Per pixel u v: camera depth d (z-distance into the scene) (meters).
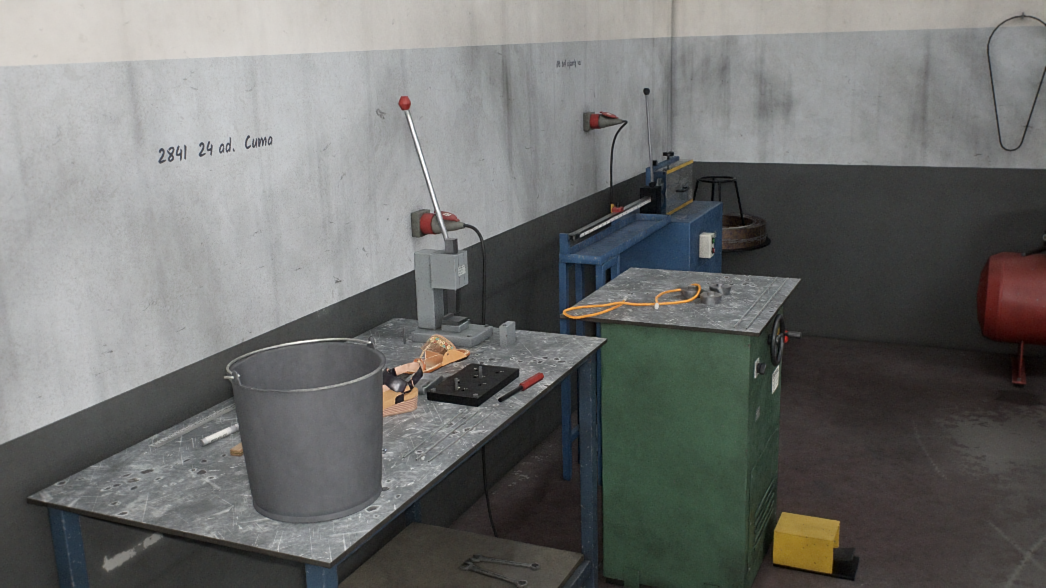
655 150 5.735
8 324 1.978
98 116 2.139
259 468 1.873
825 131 5.638
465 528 3.734
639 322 2.980
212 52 2.434
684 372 3.045
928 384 5.085
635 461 3.183
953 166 5.413
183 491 2.032
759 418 3.155
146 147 2.266
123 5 2.178
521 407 2.435
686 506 3.147
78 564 2.072
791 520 3.444
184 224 2.392
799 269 5.876
